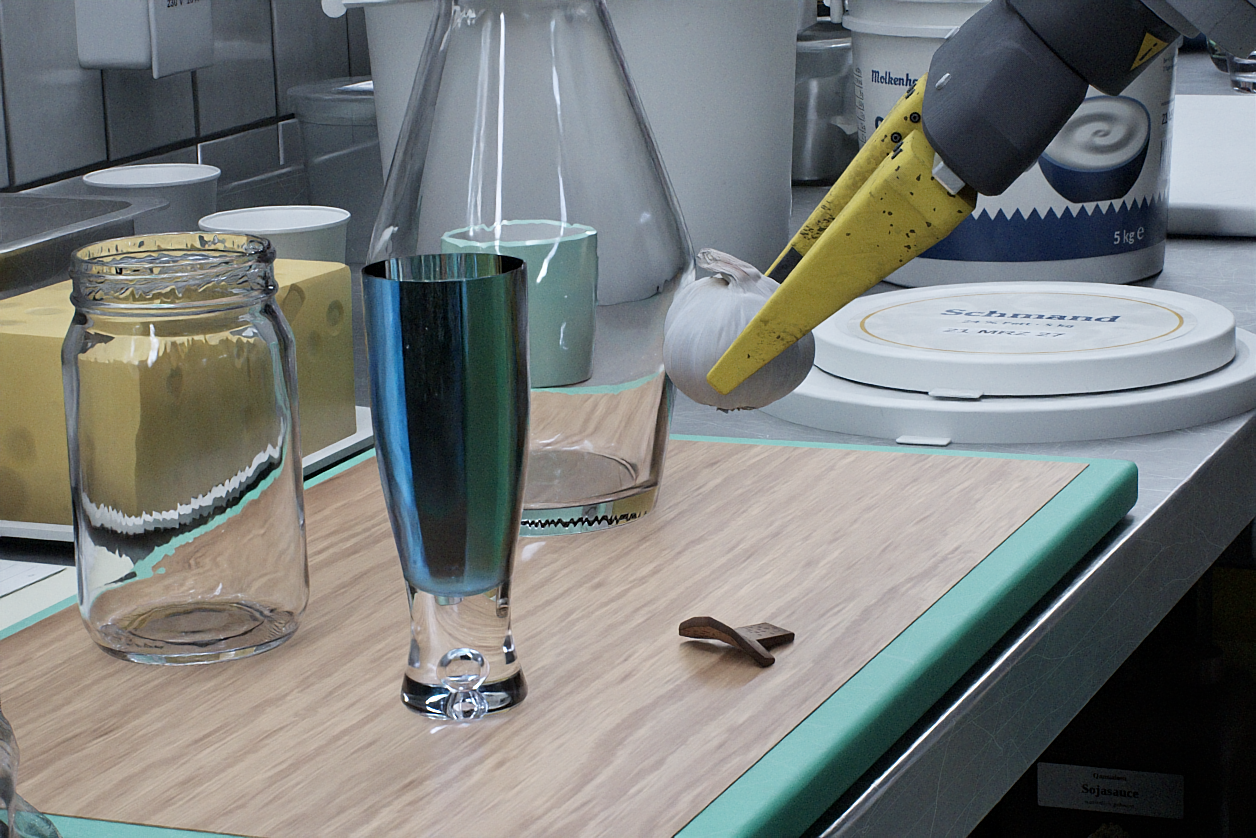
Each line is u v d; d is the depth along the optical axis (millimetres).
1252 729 2521
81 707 1036
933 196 972
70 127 1888
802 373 1044
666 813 918
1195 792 2459
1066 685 1204
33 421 1329
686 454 1356
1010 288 1663
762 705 1014
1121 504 1298
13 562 1300
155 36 1874
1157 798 2471
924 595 1131
